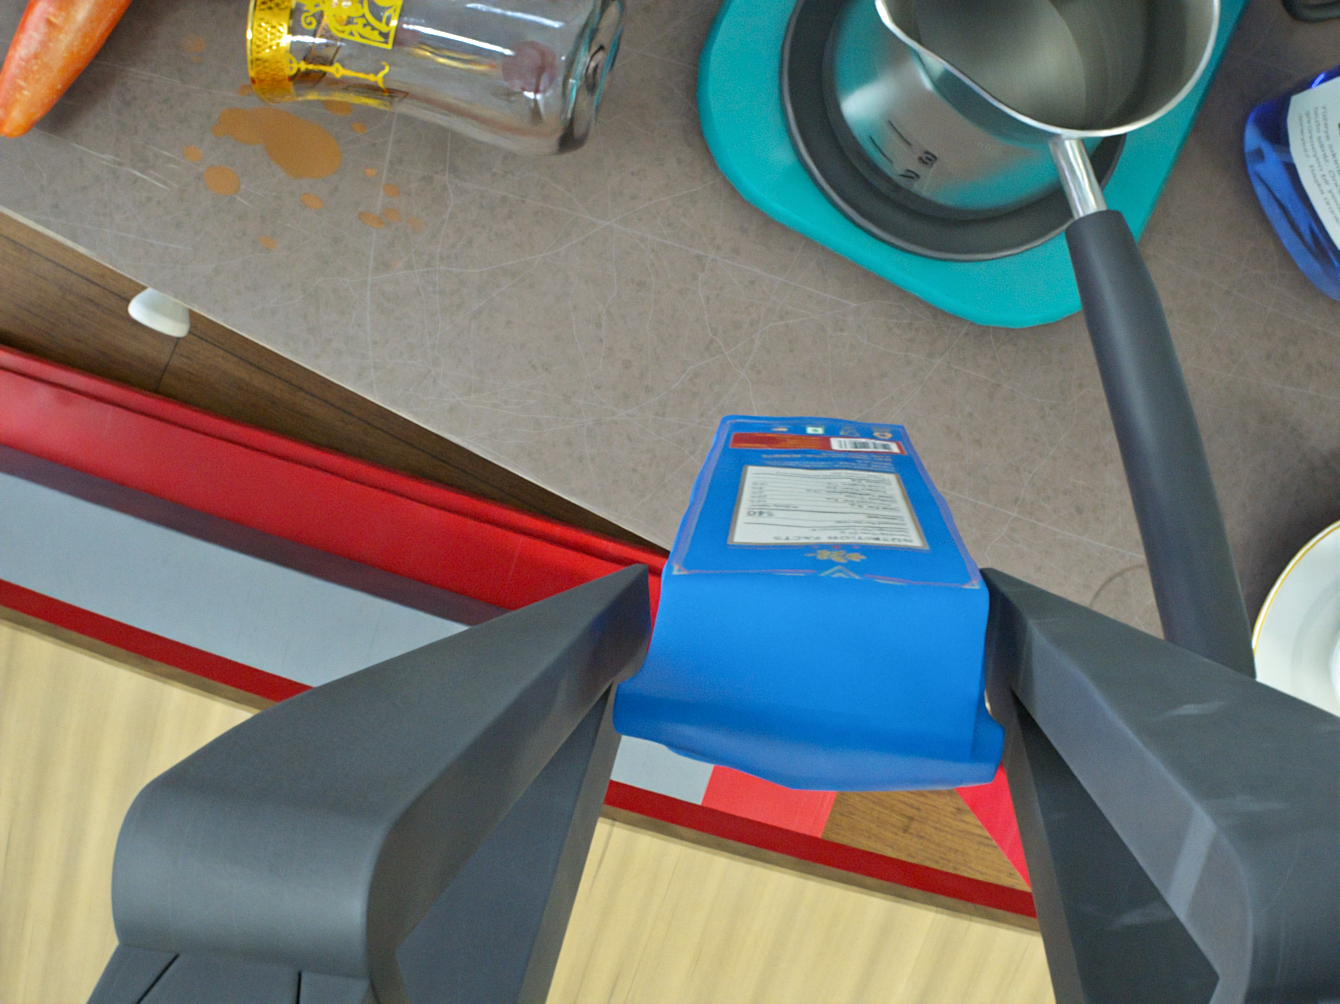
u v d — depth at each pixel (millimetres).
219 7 356
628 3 361
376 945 74
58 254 1124
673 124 366
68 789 384
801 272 373
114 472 1005
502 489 1168
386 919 75
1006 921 405
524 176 366
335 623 926
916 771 116
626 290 372
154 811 76
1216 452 384
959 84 256
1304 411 384
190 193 363
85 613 419
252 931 73
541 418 376
